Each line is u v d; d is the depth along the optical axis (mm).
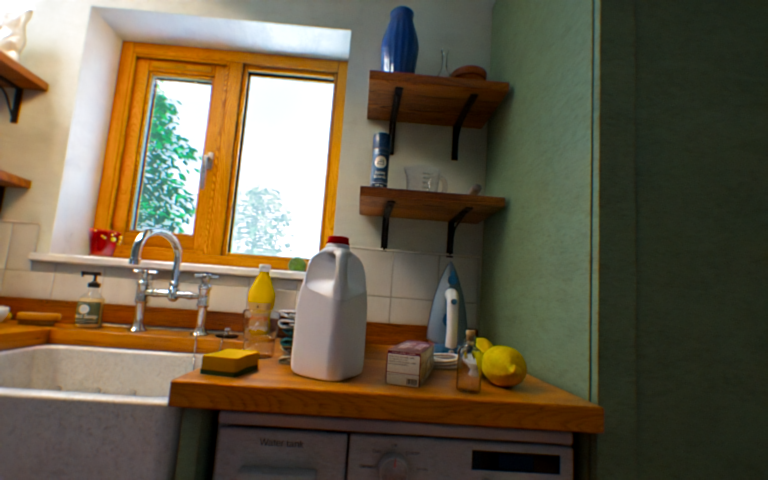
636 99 666
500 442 625
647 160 654
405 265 1221
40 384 949
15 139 1222
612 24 671
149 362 984
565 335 701
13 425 561
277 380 597
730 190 654
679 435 605
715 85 675
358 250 1220
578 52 731
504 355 658
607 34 668
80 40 1267
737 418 612
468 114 1194
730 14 692
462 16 1331
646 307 626
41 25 1267
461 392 605
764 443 609
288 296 1195
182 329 1167
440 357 919
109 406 569
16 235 1182
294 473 586
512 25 1105
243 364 629
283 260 1385
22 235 1183
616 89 658
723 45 684
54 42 1262
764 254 644
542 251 815
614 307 616
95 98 1335
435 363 807
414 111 1199
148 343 1006
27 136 1224
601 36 668
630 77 661
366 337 1178
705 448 605
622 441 593
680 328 624
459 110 1173
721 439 607
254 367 663
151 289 1093
